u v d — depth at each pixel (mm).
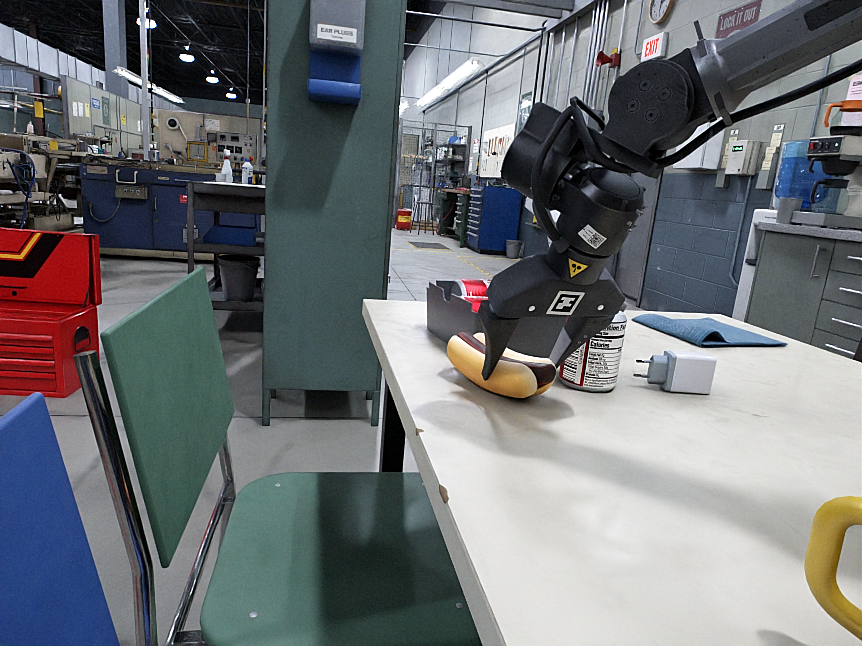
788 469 508
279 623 675
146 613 588
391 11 1957
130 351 575
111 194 5493
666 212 5056
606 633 298
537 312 528
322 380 2228
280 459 1983
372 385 2269
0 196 4549
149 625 590
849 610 284
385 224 2126
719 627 309
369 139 2044
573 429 555
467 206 9348
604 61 5944
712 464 505
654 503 431
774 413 648
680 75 407
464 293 838
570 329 593
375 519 897
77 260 2489
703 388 687
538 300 516
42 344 2275
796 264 2929
